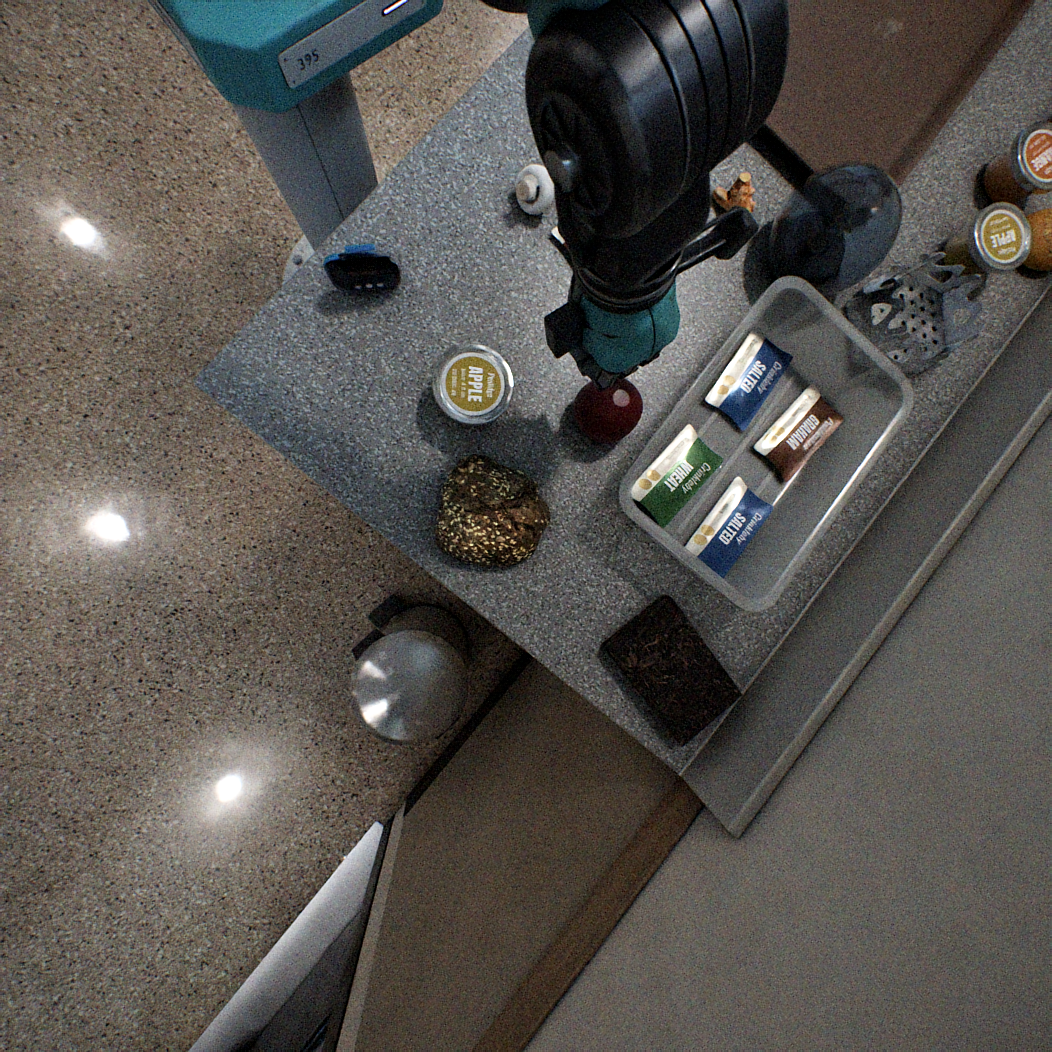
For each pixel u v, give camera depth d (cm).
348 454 48.4
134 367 126.7
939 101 57.5
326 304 47.9
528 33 50.6
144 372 127.0
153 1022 129.2
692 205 23.1
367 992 80.2
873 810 37.0
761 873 40.7
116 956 127.7
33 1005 124.9
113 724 126.9
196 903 130.5
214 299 129.4
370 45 54.6
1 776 123.2
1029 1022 24.4
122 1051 128.2
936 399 58.6
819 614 53.8
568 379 51.7
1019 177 55.1
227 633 130.8
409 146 136.5
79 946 126.4
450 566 50.0
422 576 138.5
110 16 124.8
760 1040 32.8
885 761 38.8
